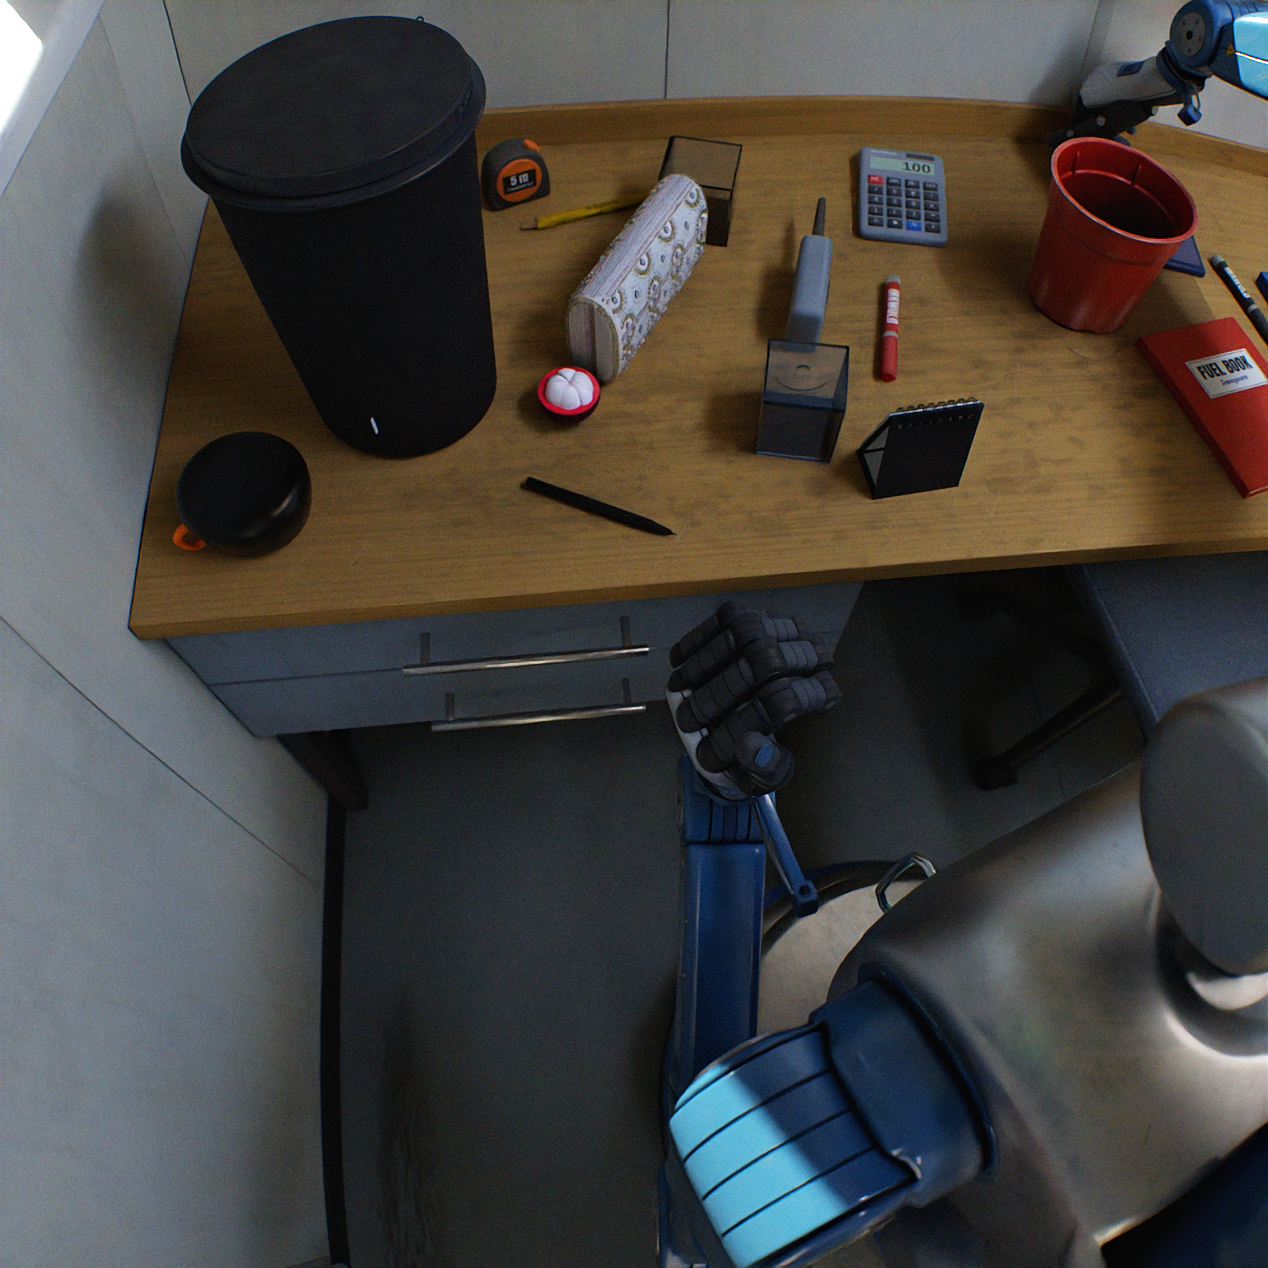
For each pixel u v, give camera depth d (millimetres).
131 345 903
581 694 1155
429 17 996
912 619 1711
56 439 750
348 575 889
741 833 841
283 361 1000
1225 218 1152
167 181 986
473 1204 1297
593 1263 1265
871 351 1019
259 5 932
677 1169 602
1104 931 489
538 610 959
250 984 1086
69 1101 638
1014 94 1143
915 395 993
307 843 1354
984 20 1039
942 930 534
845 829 1541
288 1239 1050
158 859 887
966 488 943
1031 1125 469
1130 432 978
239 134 655
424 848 1518
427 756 1584
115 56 788
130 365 901
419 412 884
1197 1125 435
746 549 908
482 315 863
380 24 720
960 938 521
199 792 1002
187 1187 813
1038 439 971
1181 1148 432
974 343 1026
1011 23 1040
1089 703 1526
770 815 796
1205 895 374
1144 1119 443
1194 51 865
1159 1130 439
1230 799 352
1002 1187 525
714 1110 530
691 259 1022
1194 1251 401
